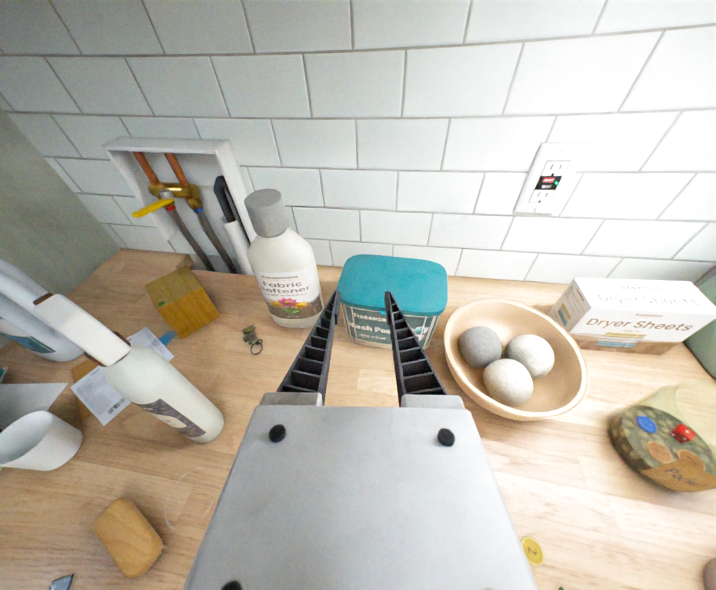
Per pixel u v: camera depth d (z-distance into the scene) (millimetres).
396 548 72
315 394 128
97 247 813
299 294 492
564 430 416
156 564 343
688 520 346
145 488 396
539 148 432
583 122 404
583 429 416
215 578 67
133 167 566
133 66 455
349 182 526
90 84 487
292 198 572
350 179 521
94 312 626
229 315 600
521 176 467
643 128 399
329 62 404
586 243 533
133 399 310
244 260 654
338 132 467
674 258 527
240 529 75
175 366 523
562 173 448
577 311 457
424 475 86
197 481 397
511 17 344
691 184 438
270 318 589
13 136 599
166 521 369
